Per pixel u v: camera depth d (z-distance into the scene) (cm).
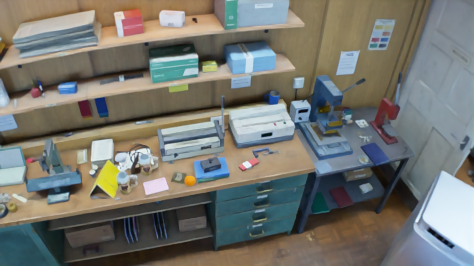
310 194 268.6
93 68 221.5
